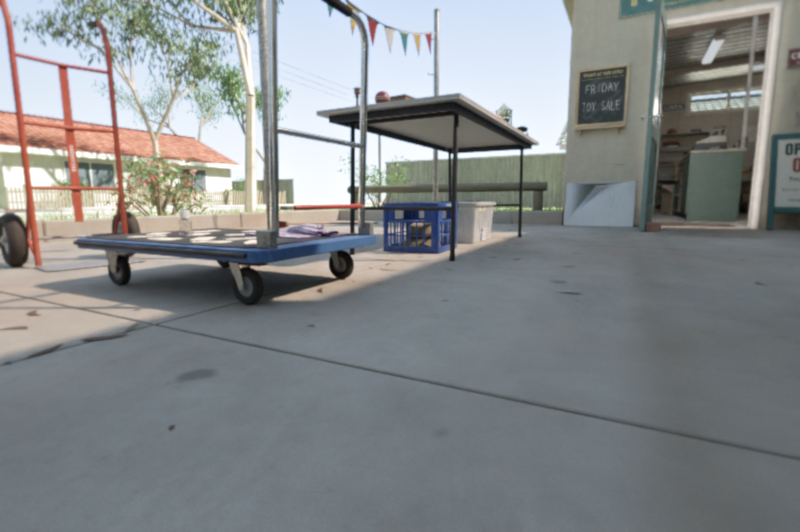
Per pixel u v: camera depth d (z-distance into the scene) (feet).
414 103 6.288
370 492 1.443
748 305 3.930
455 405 2.052
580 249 8.410
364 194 5.020
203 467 1.583
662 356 2.672
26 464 1.603
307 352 2.782
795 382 2.279
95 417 1.953
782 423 1.864
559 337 3.054
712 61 24.581
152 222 13.026
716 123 28.793
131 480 1.510
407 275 5.611
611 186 15.600
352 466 1.585
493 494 1.429
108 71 6.890
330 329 3.277
